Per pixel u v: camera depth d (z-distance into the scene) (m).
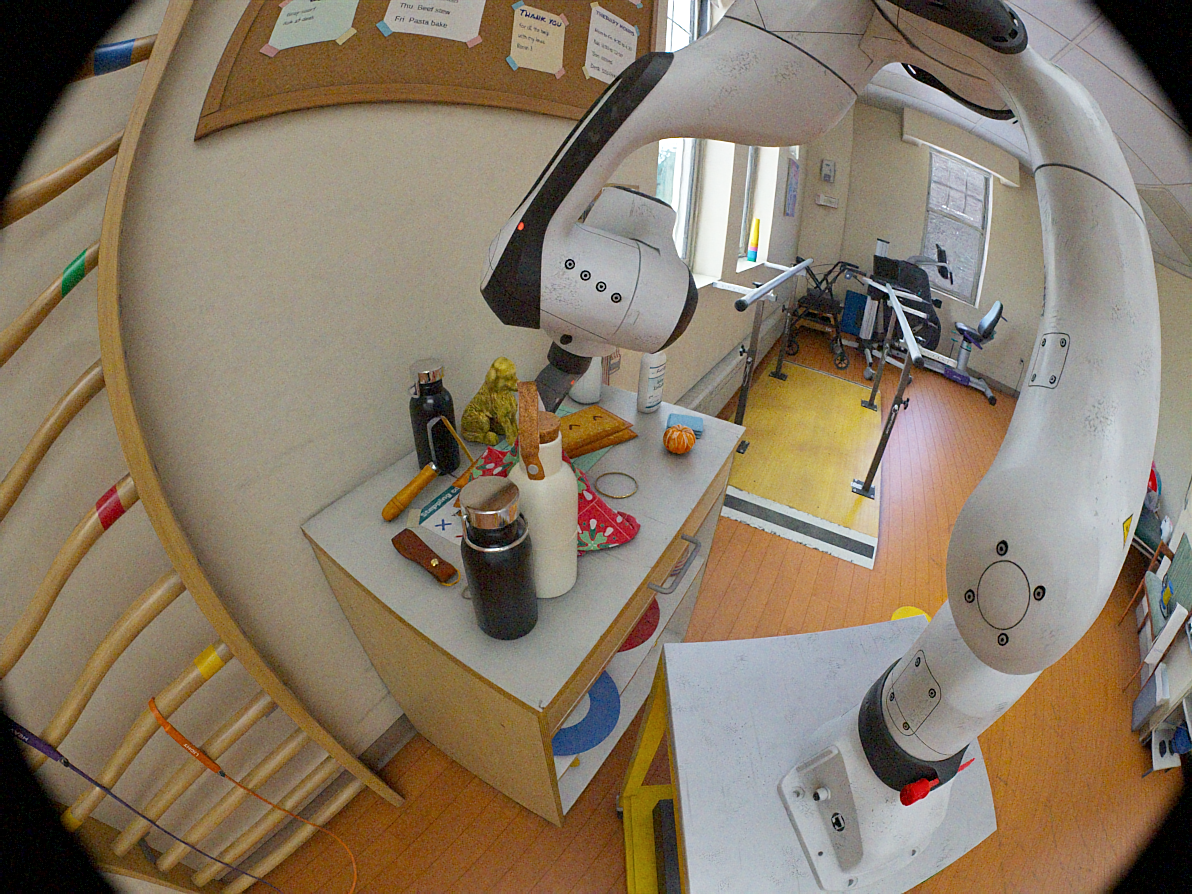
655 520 0.689
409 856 0.697
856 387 3.204
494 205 0.779
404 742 0.994
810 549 1.769
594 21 0.705
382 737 0.916
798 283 4.496
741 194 2.084
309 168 0.425
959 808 0.249
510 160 0.758
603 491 0.740
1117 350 0.083
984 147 2.471
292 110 0.333
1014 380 3.791
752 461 2.228
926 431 2.784
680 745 0.381
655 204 0.383
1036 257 2.945
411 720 0.963
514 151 0.755
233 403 0.462
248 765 0.509
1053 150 0.077
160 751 0.270
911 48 0.132
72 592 0.154
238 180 0.331
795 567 1.682
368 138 0.482
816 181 3.828
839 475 2.170
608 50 0.803
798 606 1.516
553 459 0.468
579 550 0.620
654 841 0.680
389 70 0.426
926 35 0.098
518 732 0.514
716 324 2.336
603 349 0.488
